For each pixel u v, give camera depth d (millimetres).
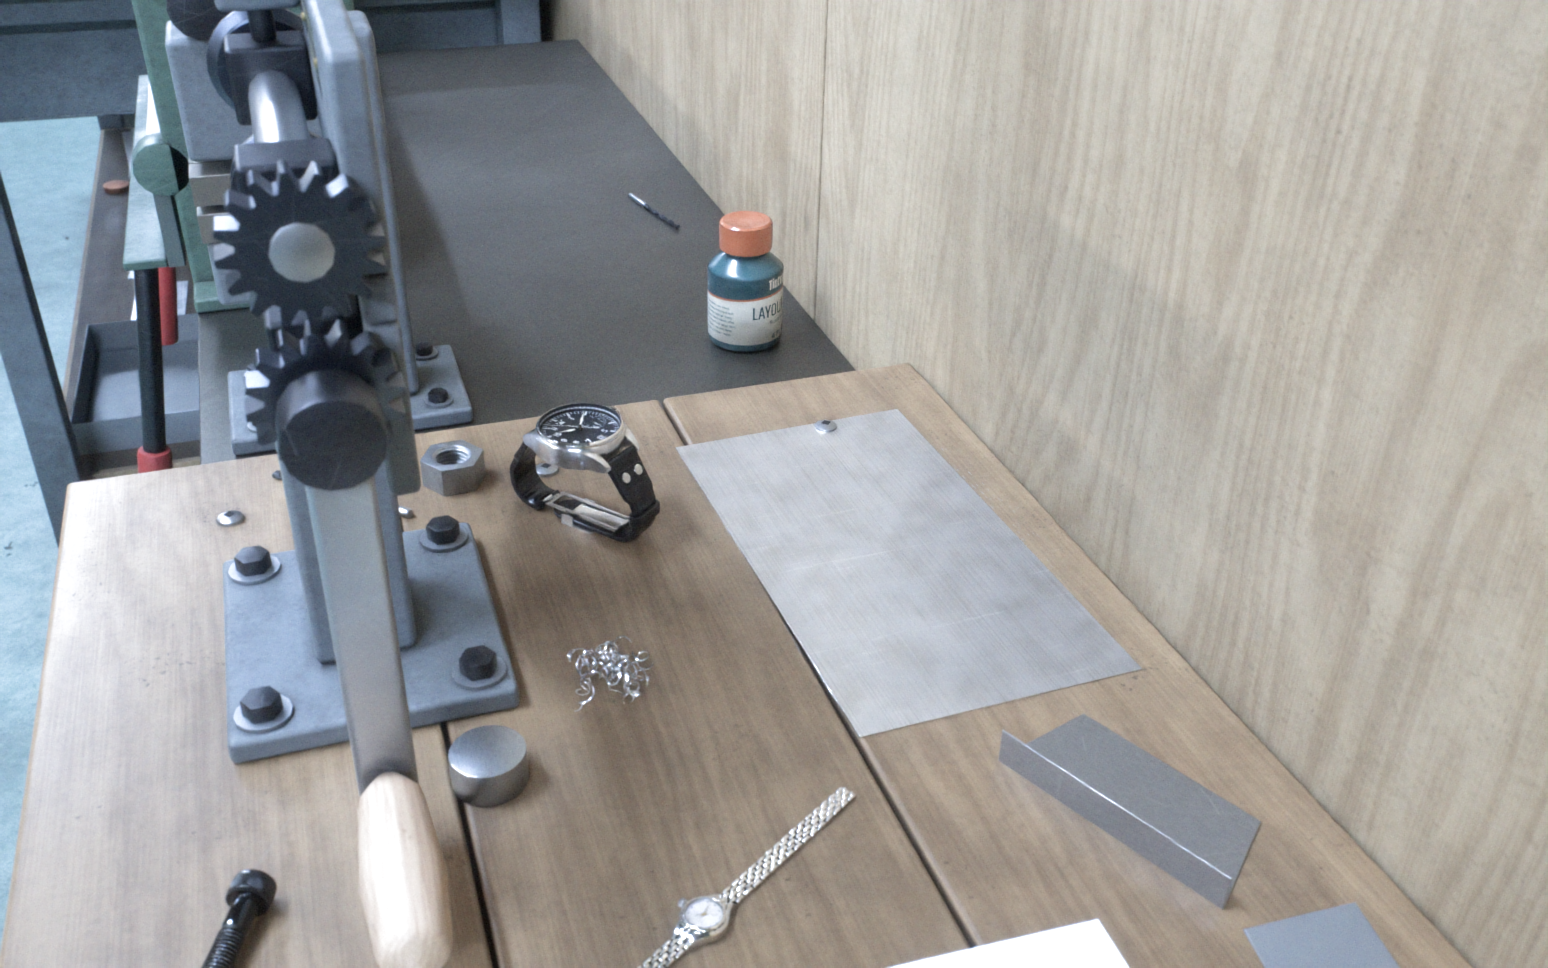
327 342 479
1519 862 499
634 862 557
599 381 1002
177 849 562
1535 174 448
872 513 768
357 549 488
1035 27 717
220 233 444
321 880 549
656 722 626
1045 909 540
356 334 505
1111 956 522
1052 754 610
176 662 658
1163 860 555
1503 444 475
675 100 1381
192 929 529
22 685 1954
